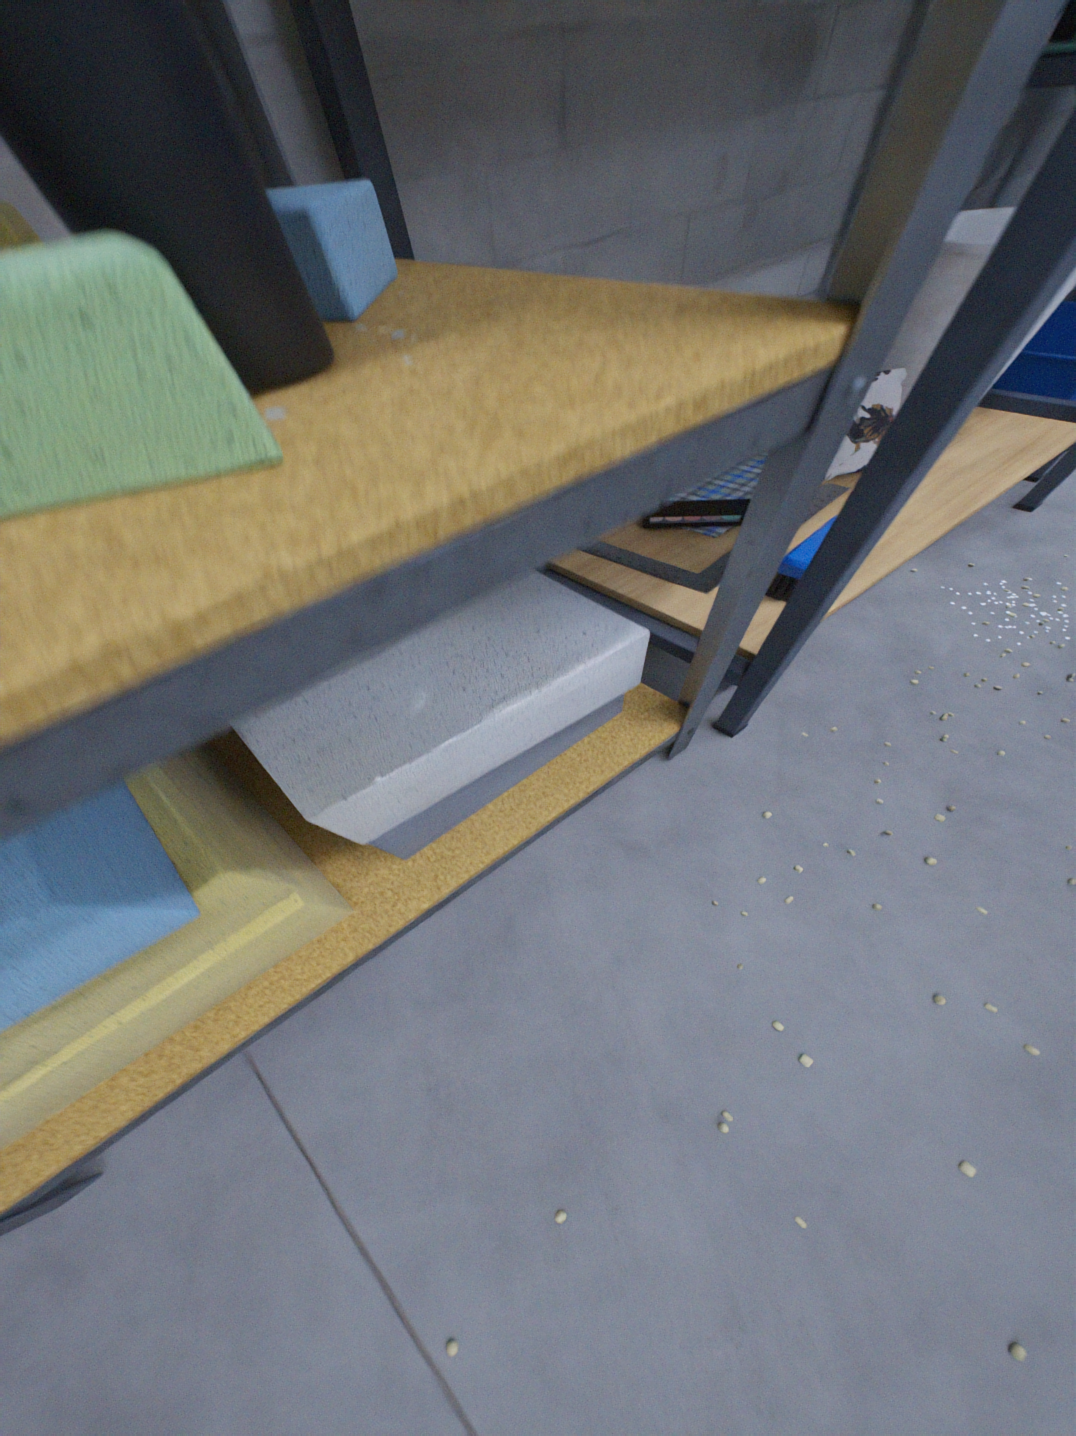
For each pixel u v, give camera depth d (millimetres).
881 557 663
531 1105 470
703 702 547
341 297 263
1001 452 798
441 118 451
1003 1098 445
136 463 156
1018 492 1009
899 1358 363
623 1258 405
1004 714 690
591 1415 359
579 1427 356
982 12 153
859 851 591
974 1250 391
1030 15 141
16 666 115
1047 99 925
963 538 934
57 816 272
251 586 129
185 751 518
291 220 238
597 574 693
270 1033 526
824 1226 406
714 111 588
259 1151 467
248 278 181
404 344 241
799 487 282
